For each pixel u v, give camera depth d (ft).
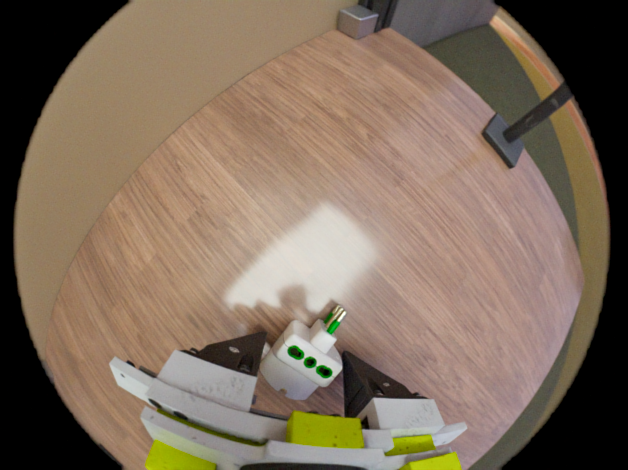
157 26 0.307
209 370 0.287
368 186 0.661
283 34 0.638
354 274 0.625
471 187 0.676
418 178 0.671
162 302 0.595
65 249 0.530
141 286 0.599
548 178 3.517
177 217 0.632
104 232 0.616
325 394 0.575
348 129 0.687
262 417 0.242
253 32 0.550
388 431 0.256
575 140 3.989
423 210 0.657
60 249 0.502
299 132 0.680
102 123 0.407
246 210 0.641
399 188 0.664
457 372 0.589
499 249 0.650
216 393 0.255
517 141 0.679
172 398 0.215
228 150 0.665
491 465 2.403
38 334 0.426
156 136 0.622
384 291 0.621
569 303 0.628
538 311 0.621
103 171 0.523
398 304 0.617
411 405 0.316
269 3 0.469
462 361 0.594
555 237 0.669
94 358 0.546
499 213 0.668
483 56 4.015
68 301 0.569
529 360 0.591
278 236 0.633
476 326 0.611
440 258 0.639
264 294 0.611
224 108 0.688
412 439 0.267
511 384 0.577
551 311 0.622
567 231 0.679
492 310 0.620
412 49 0.767
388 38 0.771
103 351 0.555
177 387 0.237
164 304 0.595
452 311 0.617
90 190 0.518
